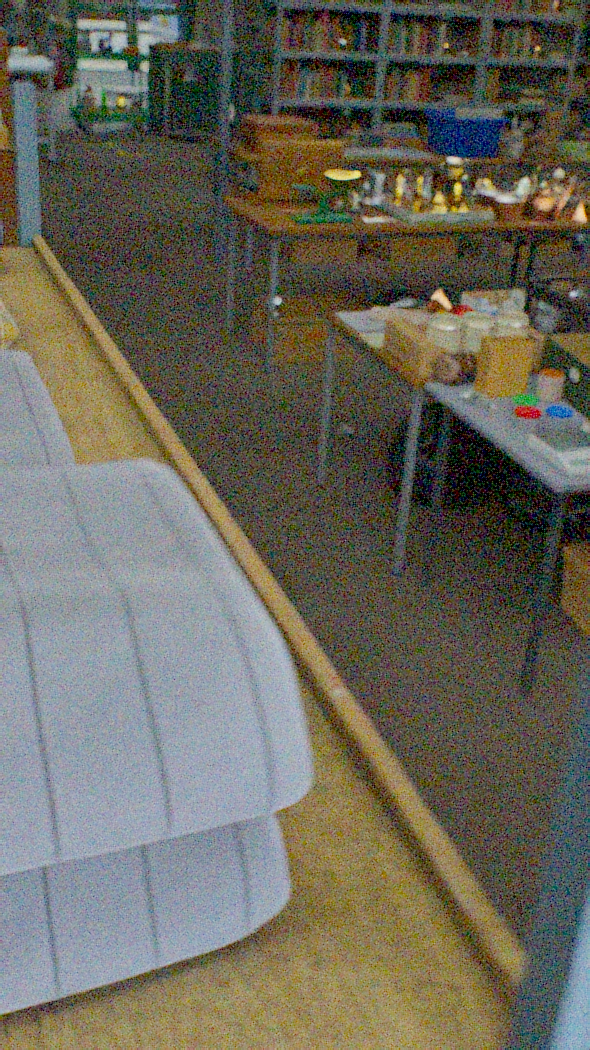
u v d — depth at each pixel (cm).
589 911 52.2
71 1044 61.4
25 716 58.1
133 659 60.8
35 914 62.6
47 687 59.2
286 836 77.0
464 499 427.1
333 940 69.1
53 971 61.8
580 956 53.5
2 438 113.8
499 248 780.2
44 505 79.3
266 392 529.0
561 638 349.4
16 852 56.1
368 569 381.4
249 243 714.9
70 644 60.8
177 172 1031.3
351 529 407.3
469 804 277.5
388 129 929.7
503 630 351.5
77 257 732.4
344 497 431.2
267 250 782.0
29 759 57.0
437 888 72.9
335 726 87.6
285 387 536.7
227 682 60.7
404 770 287.6
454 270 763.8
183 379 537.9
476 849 263.5
